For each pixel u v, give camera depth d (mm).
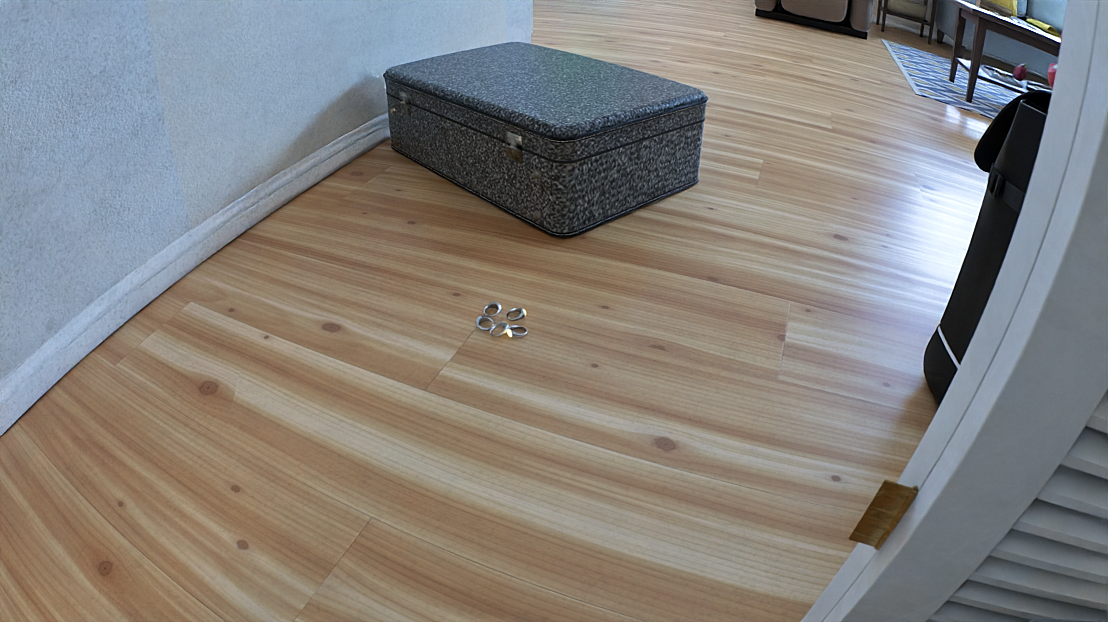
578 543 583
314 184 1258
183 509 584
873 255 1035
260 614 492
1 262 604
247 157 1063
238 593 508
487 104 1058
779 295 929
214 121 958
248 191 1090
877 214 1174
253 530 574
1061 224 173
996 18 1829
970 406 246
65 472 597
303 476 641
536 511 616
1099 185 146
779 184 1269
